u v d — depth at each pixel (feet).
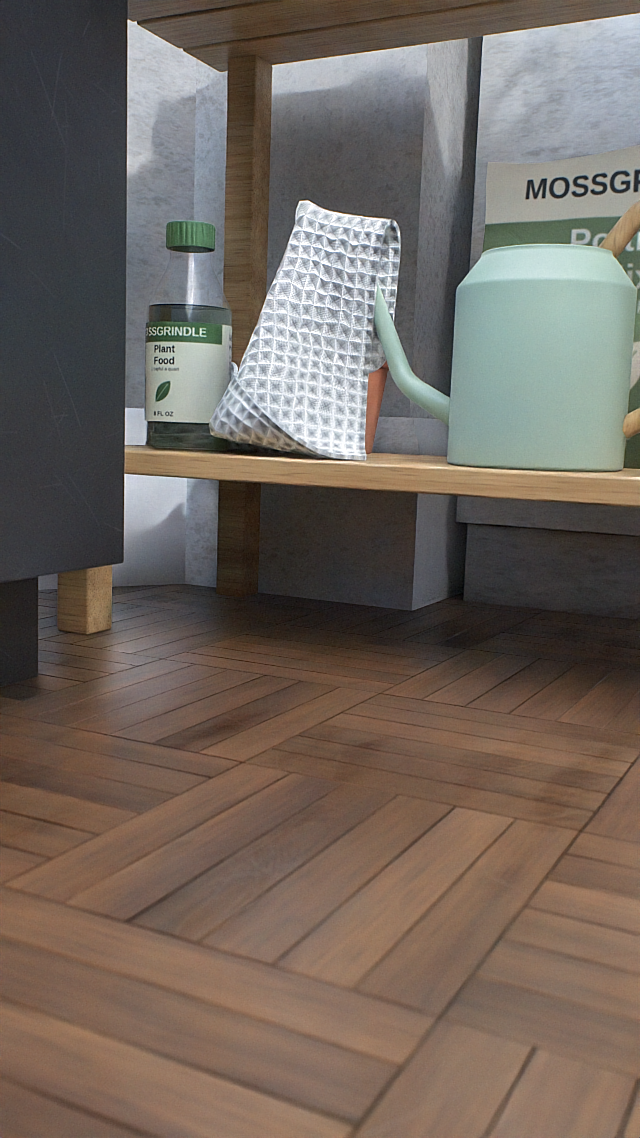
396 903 1.138
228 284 2.974
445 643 2.523
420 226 2.899
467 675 2.200
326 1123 0.778
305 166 3.022
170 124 3.135
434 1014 0.927
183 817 1.360
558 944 1.061
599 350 1.969
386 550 2.969
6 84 1.587
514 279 1.959
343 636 2.561
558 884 1.201
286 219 3.067
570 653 2.462
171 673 2.127
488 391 2.009
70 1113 0.781
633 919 1.123
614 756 1.686
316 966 1.001
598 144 2.832
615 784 1.550
